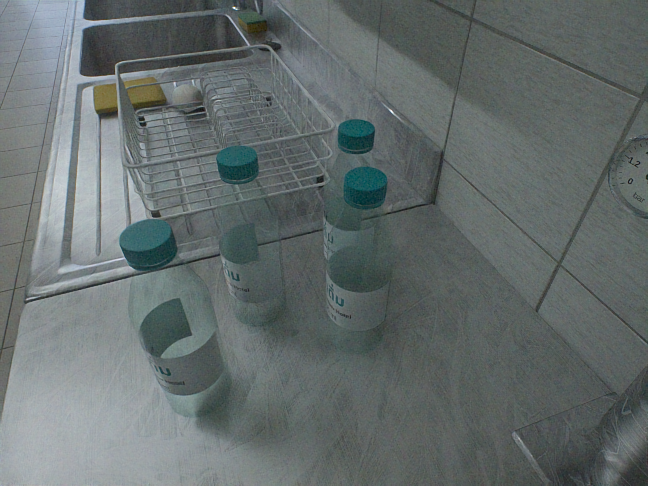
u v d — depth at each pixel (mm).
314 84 1115
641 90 385
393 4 727
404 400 480
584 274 488
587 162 451
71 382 501
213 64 1220
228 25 1581
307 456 437
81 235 699
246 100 1064
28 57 3695
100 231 704
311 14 1095
